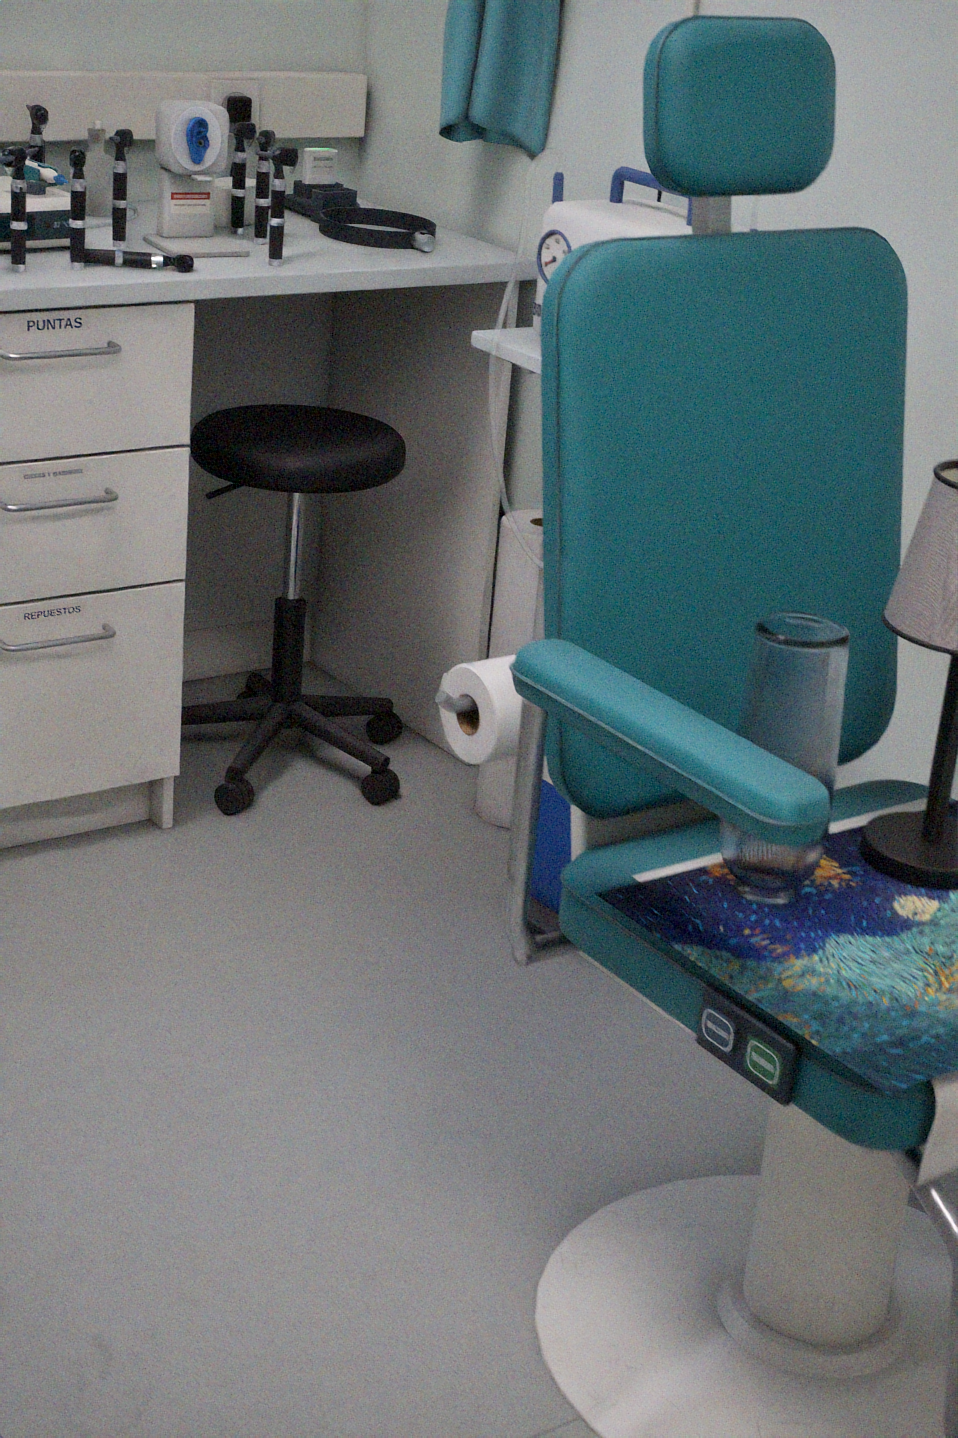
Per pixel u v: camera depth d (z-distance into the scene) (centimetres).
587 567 208.0
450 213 349.7
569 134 321.9
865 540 228.1
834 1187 215.7
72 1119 257.9
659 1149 262.2
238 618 385.9
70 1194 244.3
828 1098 184.7
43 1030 275.6
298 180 350.5
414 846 332.7
